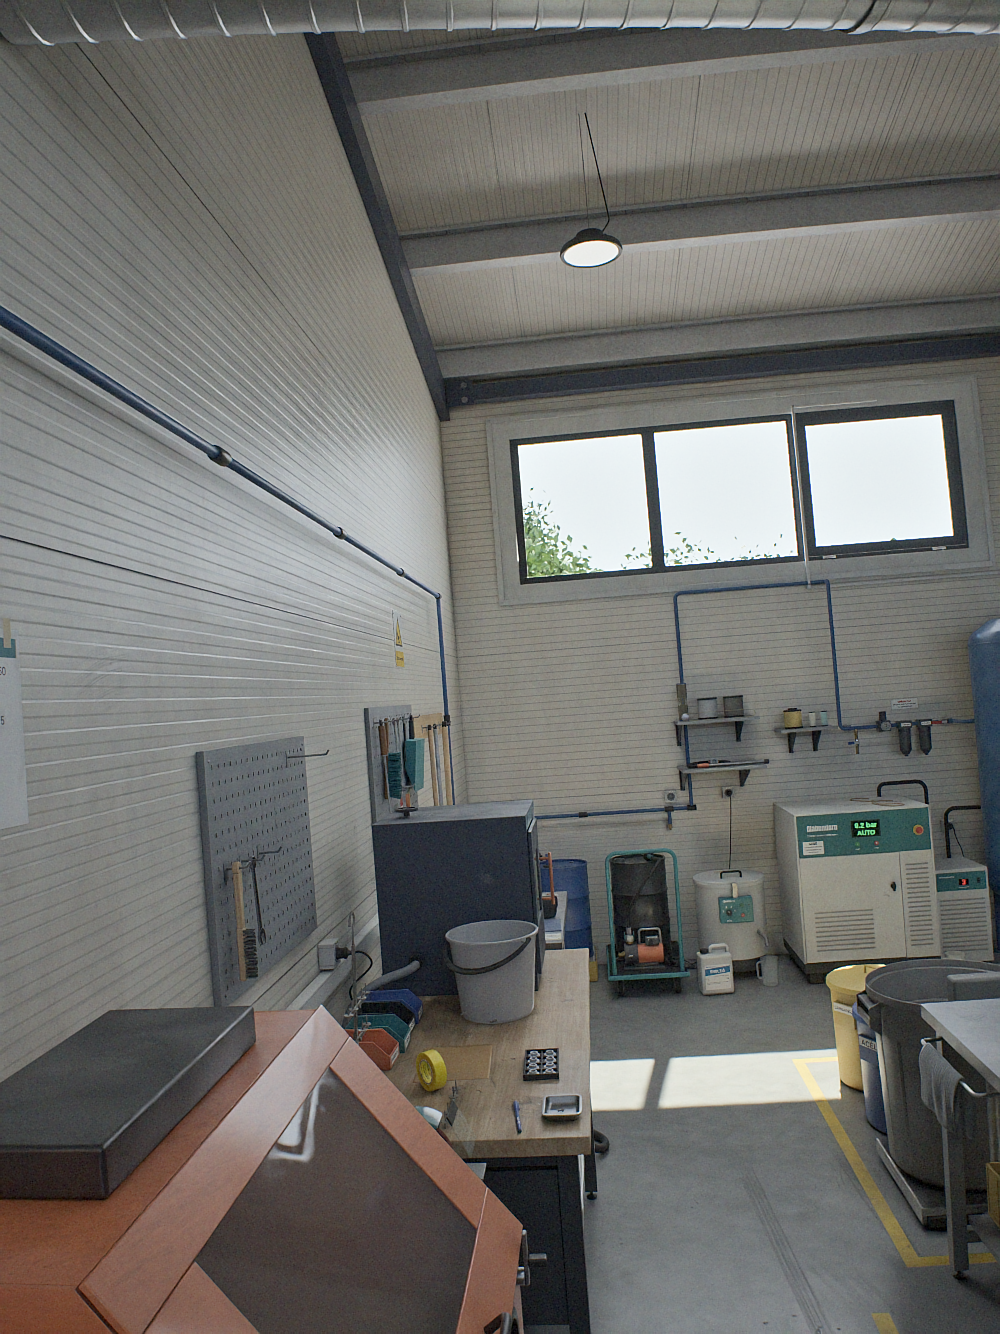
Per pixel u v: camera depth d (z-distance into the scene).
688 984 5.862
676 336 6.430
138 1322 0.701
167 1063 1.026
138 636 1.876
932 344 6.227
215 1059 1.086
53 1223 0.791
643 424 6.531
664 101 4.502
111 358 1.841
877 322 6.310
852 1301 2.711
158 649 1.962
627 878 6.006
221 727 2.269
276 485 2.839
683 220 5.257
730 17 1.584
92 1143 0.834
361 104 4.149
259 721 2.537
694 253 5.662
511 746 6.560
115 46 1.930
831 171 5.017
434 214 5.210
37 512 1.545
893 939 5.601
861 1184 3.358
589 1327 2.027
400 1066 2.485
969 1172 3.064
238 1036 1.160
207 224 2.410
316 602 3.184
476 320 6.235
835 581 6.392
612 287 5.957
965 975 2.991
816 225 5.119
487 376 6.509
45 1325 0.693
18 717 1.448
